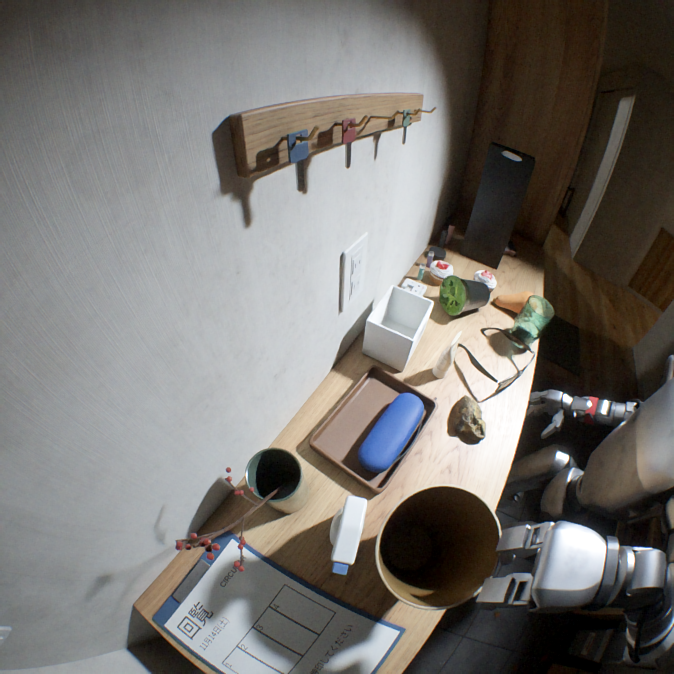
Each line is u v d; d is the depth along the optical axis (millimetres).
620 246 1923
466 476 441
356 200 369
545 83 530
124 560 244
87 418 165
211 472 355
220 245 218
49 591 136
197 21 95
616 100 1350
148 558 290
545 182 773
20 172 72
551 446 618
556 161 695
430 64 345
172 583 321
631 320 1848
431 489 302
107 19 57
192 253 198
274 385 408
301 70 181
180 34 94
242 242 237
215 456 348
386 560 345
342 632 285
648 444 252
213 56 121
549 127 631
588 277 2224
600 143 1925
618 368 1523
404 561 355
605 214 1868
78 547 175
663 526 157
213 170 176
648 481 222
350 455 472
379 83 272
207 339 253
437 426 505
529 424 1338
